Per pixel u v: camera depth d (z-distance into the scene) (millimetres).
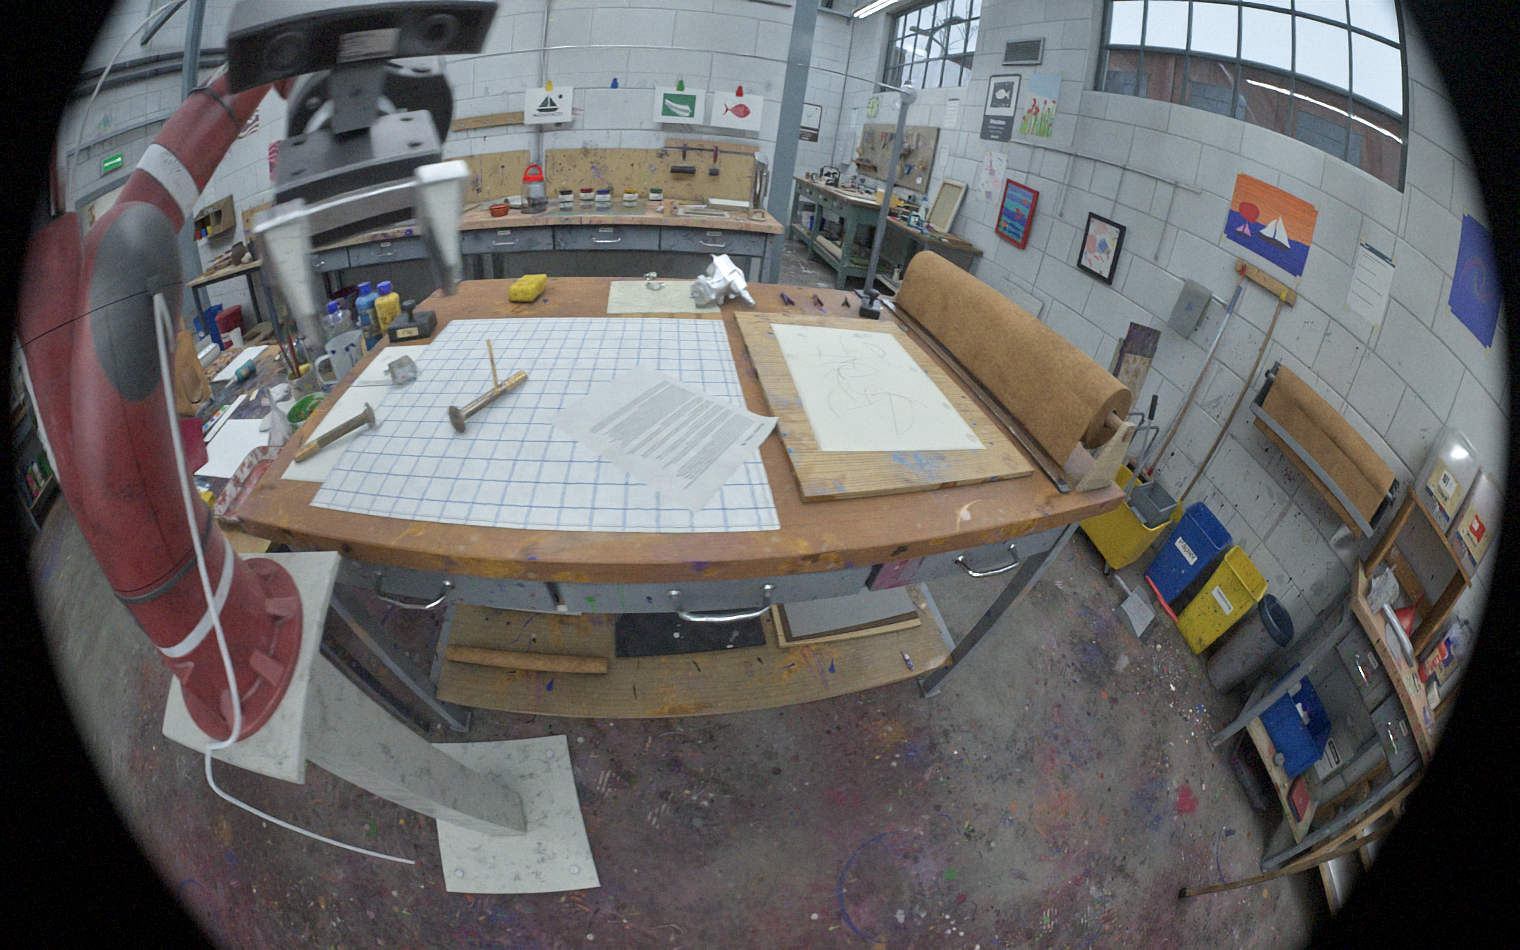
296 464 385
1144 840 520
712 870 644
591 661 849
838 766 902
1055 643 1224
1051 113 2169
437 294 917
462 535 392
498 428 545
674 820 740
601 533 439
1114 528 1450
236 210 1407
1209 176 1160
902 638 1045
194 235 1155
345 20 64
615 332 832
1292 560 775
